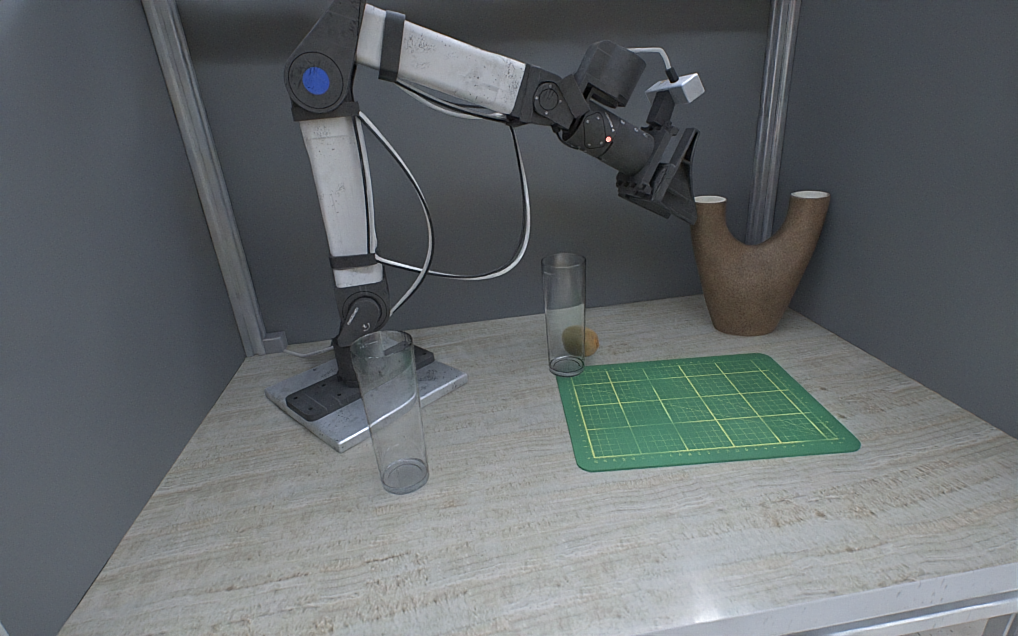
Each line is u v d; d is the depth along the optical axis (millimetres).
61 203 481
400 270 874
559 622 398
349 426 631
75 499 454
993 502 474
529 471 556
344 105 563
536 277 912
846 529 458
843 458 540
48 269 455
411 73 582
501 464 570
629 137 656
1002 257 540
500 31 761
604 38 784
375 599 427
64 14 516
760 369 707
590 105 638
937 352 625
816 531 458
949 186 586
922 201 621
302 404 666
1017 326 533
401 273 876
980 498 479
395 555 467
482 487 539
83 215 508
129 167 595
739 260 771
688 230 919
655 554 448
